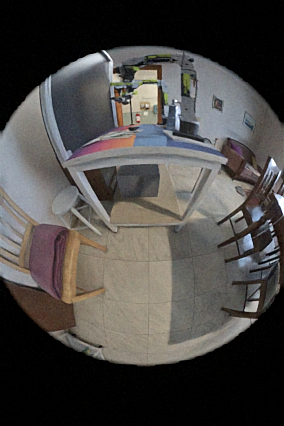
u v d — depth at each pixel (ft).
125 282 1.918
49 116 0.265
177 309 1.313
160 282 1.906
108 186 2.975
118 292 1.717
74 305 1.123
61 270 0.813
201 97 2.184
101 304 1.399
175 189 3.917
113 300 1.543
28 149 0.659
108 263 2.233
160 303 1.505
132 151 0.815
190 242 2.542
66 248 1.093
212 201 3.478
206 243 2.454
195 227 2.831
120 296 1.643
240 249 2.032
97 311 1.203
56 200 1.798
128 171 2.150
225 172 5.163
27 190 0.955
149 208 2.432
